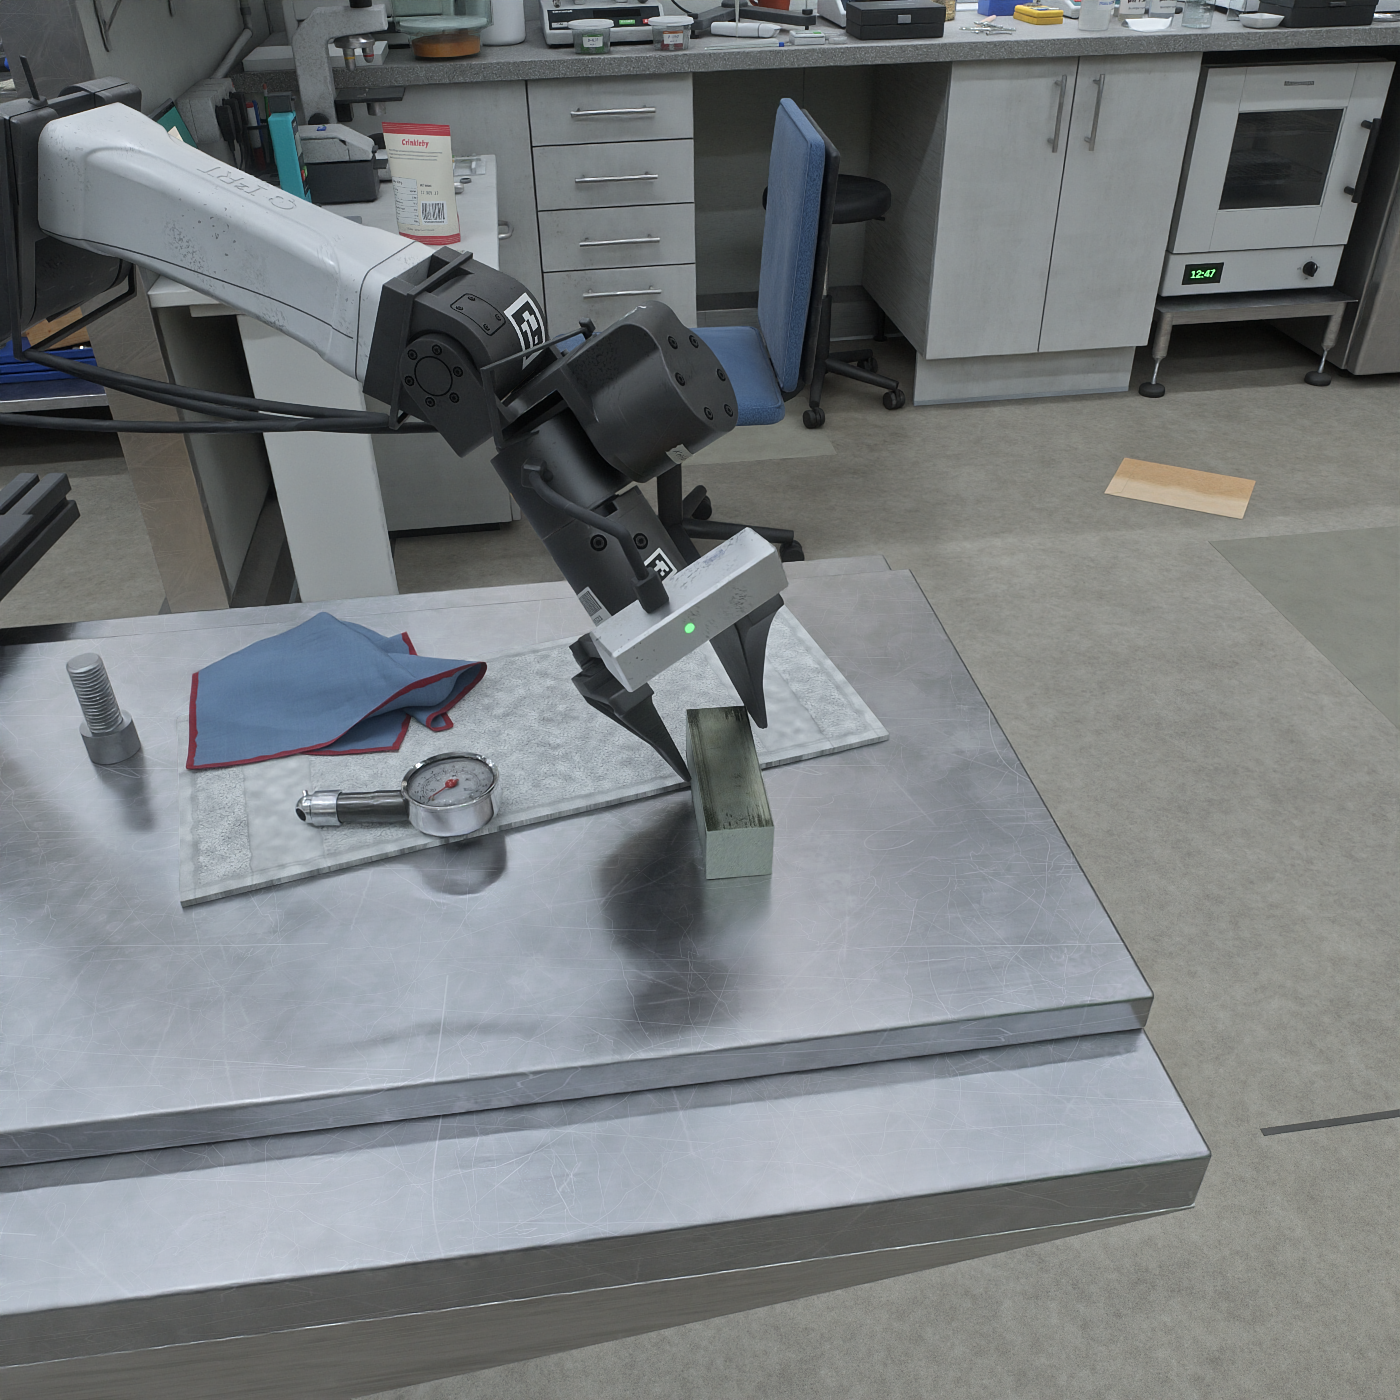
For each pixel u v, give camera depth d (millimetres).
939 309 3210
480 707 780
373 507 2278
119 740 742
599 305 3090
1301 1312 1327
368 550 2326
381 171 2547
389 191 2503
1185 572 2638
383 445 2691
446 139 2079
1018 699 2270
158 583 2695
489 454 2734
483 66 2717
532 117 2825
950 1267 1379
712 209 3651
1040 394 3453
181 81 2307
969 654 2396
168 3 2263
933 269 3152
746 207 3660
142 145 589
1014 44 2832
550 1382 1286
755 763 673
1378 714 2209
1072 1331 1317
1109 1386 1269
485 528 2857
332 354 597
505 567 2719
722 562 561
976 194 3055
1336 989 1693
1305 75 3057
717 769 670
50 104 584
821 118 3546
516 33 2908
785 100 2319
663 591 550
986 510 2895
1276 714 2215
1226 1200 1438
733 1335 1322
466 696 790
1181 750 2136
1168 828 1972
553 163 2887
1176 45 2878
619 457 588
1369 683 2287
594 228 2983
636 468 593
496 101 2796
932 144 3064
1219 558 2685
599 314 3103
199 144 2399
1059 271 3194
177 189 580
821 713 767
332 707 770
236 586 2370
